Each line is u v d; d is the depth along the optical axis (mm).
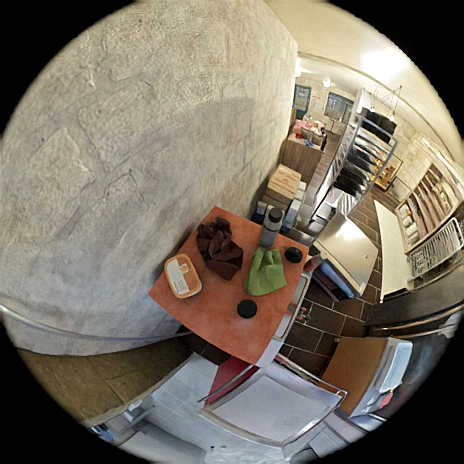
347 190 1312
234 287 566
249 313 405
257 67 500
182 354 981
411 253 1260
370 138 823
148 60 145
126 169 327
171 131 392
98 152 218
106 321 387
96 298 337
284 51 551
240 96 578
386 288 1256
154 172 425
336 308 1308
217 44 230
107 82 116
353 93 2532
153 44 104
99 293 351
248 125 820
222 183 899
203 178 701
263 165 1577
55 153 107
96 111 149
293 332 1239
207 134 563
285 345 1162
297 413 260
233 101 565
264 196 1844
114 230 365
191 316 500
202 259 640
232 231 716
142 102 241
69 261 221
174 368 689
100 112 160
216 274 600
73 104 80
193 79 311
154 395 716
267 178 2052
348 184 1230
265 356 480
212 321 490
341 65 667
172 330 1171
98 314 344
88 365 189
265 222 518
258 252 597
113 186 311
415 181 1485
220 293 554
